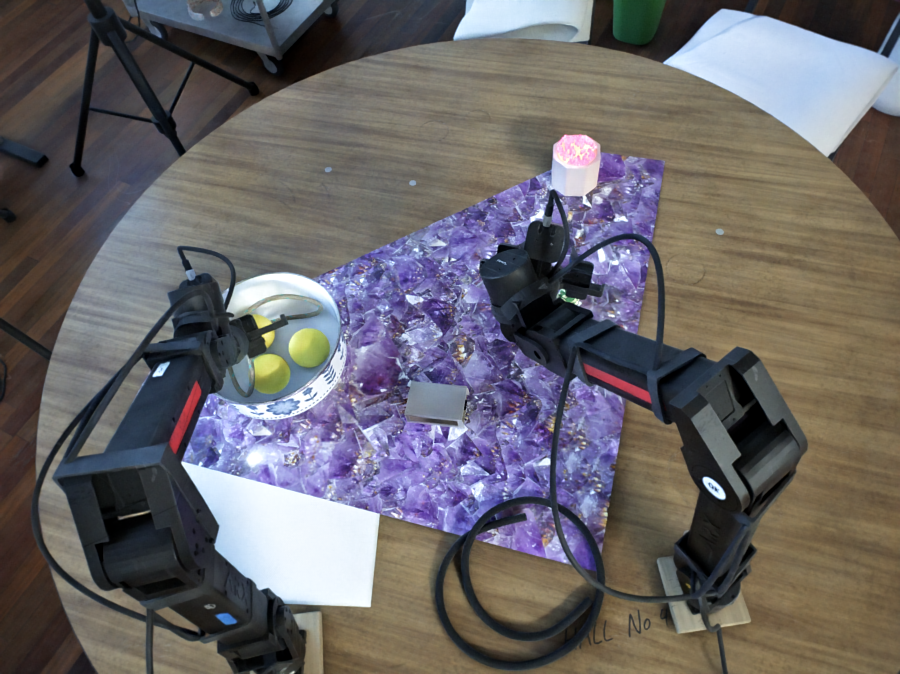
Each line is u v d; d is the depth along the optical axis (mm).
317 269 1194
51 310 2137
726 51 1812
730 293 1102
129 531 557
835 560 882
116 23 1939
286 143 1364
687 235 1169
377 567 924
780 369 1027
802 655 830
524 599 888
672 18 2633
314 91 1439
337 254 1208
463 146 1321
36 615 1647
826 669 820
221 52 2765
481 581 904
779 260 1128
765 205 1189
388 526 951
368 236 1223
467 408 1029
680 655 840
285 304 1146
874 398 991
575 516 920
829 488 930
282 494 987
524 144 1311
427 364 1075
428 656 862
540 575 902
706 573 734
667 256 1150
